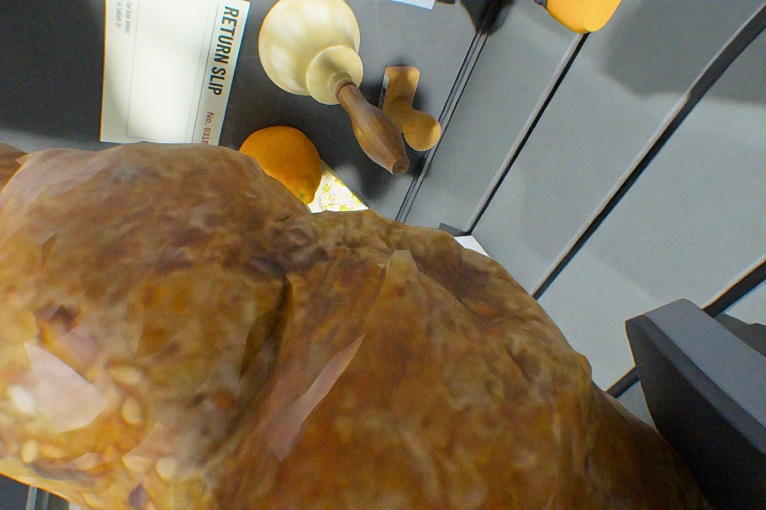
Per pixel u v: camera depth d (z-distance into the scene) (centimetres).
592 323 36.2
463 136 46.5
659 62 30.0
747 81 26.3
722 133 27.4
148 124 34.7
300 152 36.7
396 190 52.9
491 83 42.7
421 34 39.8
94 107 32.2
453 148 47.9
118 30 29.4
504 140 42.0
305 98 39.2
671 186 30.2
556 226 38.2
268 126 39.5
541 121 38.4
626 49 31.8
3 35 27.7
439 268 5.7
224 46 33.1
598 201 34.8
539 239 39.7
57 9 27.7
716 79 28.5
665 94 29.9
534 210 39.9
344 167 46.7
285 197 5.5
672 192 30.2
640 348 5.4
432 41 40.8
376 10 36.5
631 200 32.6
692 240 29.4
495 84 42.3
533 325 5.0
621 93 32.4
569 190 36.8
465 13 40.3
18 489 121.0
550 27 36.8
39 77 29.6
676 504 5.0
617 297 34.2
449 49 42.3
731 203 27.4
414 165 51.2
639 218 32.3
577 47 35.8
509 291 5.7
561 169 37.2
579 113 35.4
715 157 27.9
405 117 39.8
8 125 30.8
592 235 35.5
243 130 38.8
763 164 26.0
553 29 36.6
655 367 5.1
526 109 39.6
